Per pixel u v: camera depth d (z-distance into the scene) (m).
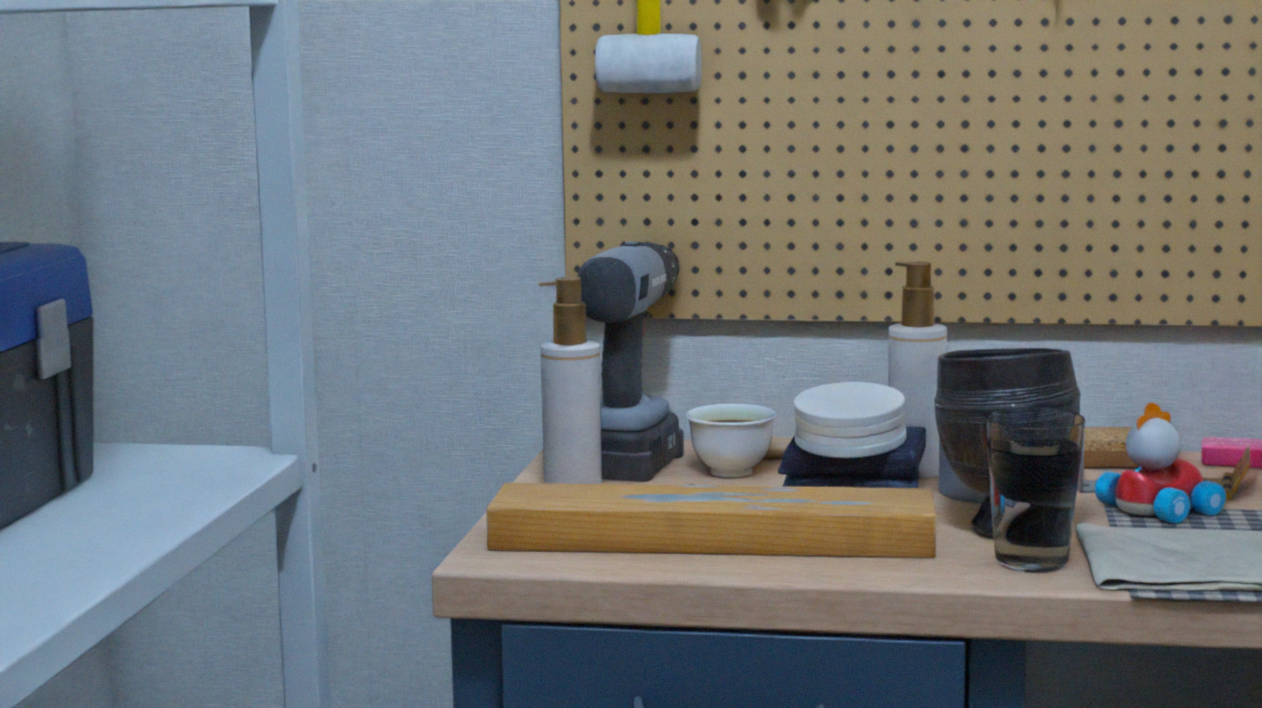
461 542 1.680
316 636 1.567
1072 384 1.637
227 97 2.074
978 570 1.577
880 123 1.951
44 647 1.106
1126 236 1.933
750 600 1.554
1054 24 1.905
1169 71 1.896
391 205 2.067
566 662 1.590
